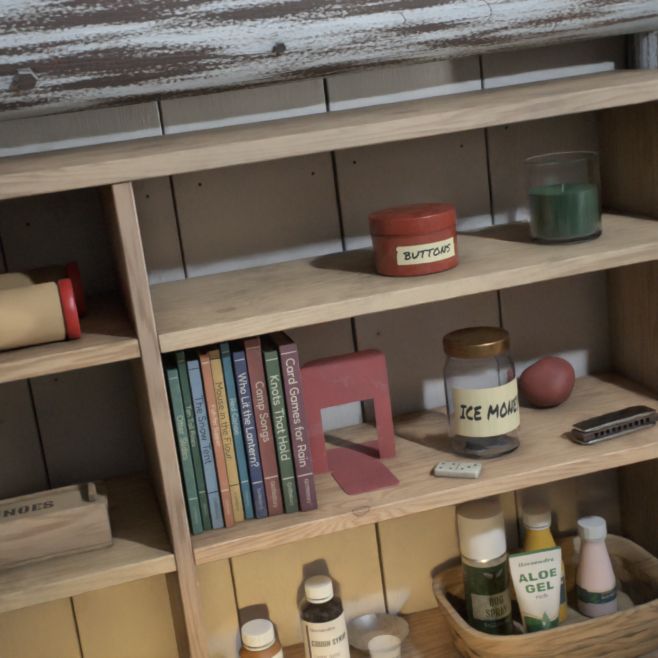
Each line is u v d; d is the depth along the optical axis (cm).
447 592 134.5
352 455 122.8
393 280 109.2
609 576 132.7
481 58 127.5
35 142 115.9
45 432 122.9
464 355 114.7
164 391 100.5
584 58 130.9
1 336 97.8
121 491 121.2
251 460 108.0
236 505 109.0
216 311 105.5
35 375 96.9
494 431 116.1
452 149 128.8
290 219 125.3
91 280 120.6
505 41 117.4
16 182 92.6
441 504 111.0
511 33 116.1
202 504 107.8
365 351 117.3
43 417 122.5
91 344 98.8
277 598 135.5
